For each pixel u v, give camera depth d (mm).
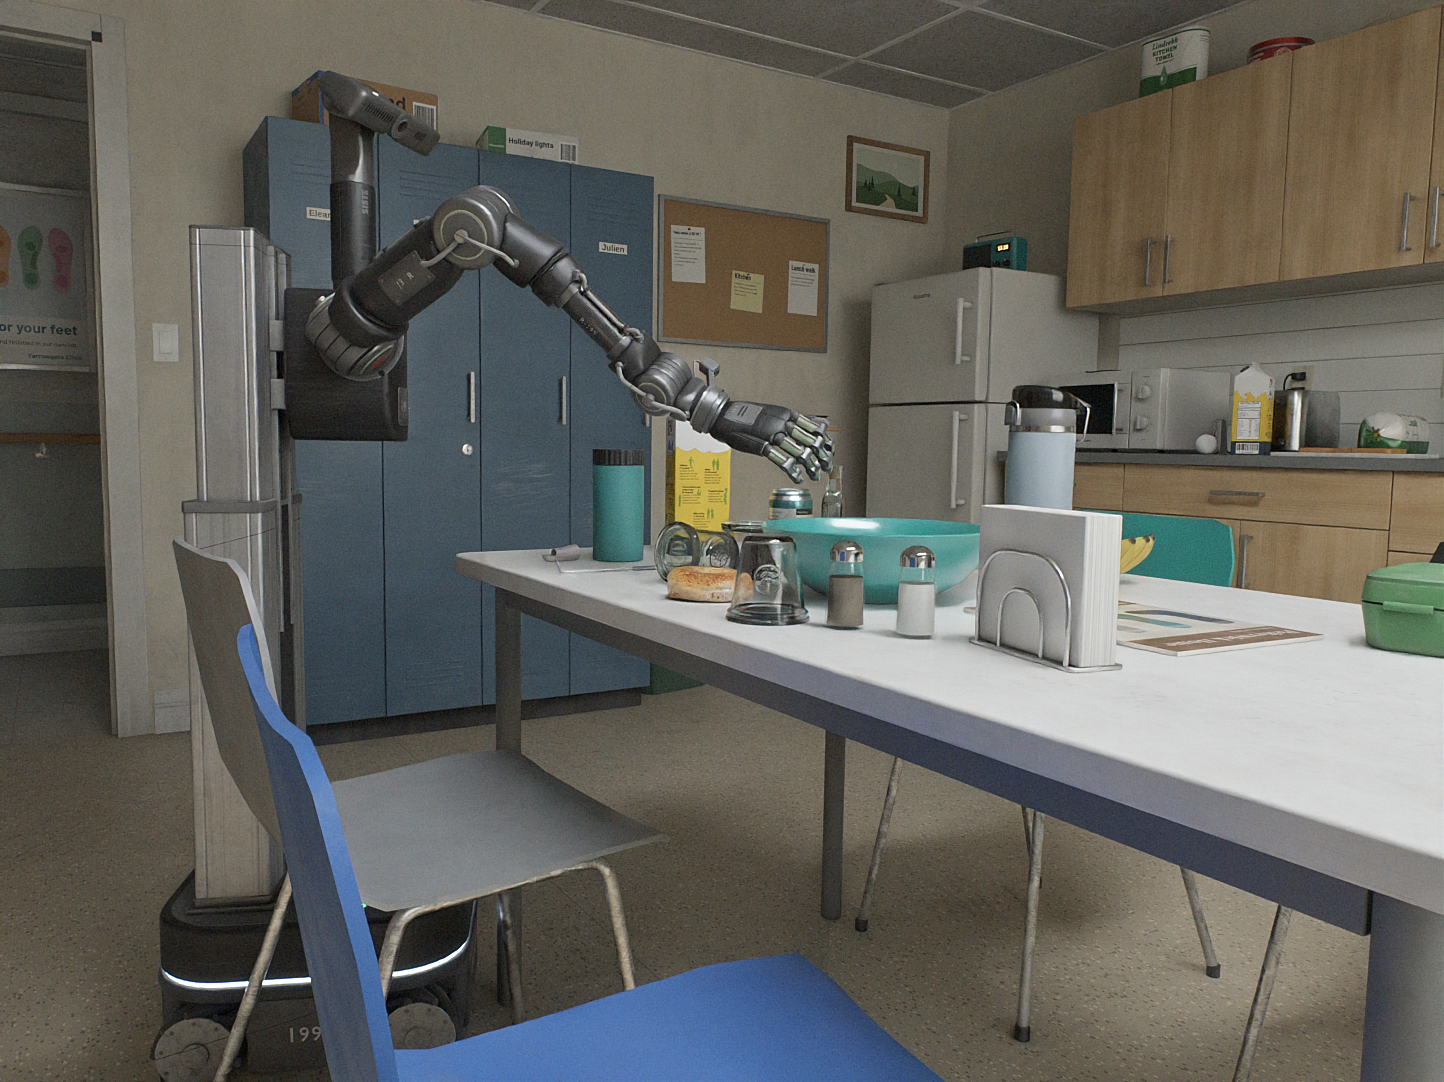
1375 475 2733
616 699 3772
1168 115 3505
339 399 1560
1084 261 3810
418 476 3286
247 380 1505
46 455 4532
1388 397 3268
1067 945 2027
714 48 4103
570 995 1816
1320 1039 1715
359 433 1586
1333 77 3053
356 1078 452
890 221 4703
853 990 1847
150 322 3274
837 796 2094
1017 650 957
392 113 1550
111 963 1902
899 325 4142
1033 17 3762
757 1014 896
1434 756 656
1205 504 3141
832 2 3660
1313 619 1186
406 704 3328
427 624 3340
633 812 2718
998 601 984
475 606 3415
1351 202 3023
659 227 4112
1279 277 3214
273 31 3380
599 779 2979
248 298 1494
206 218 3328
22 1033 1676
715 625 1088
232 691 1154
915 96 4629
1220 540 1891
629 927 2074
